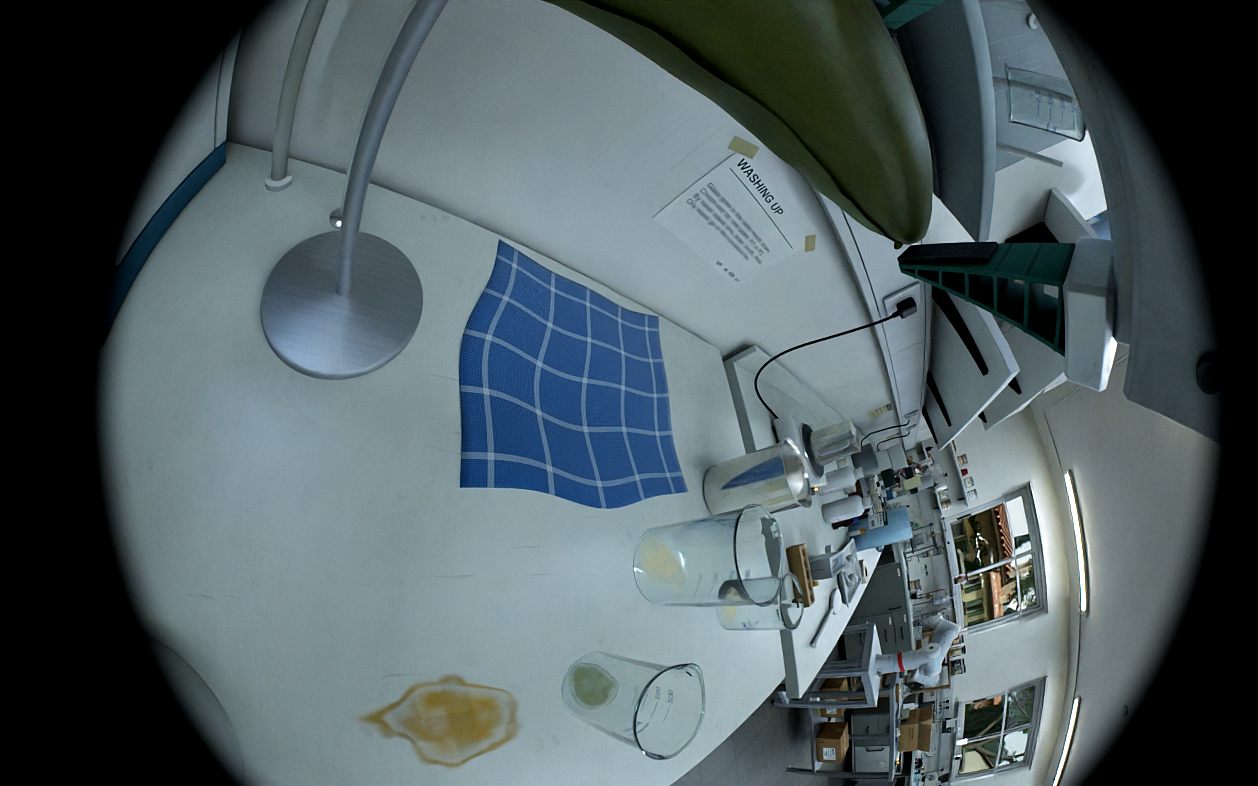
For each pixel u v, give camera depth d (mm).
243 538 80
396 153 208
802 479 433
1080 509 1320
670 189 343
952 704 1902
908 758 1770
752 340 695
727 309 583
